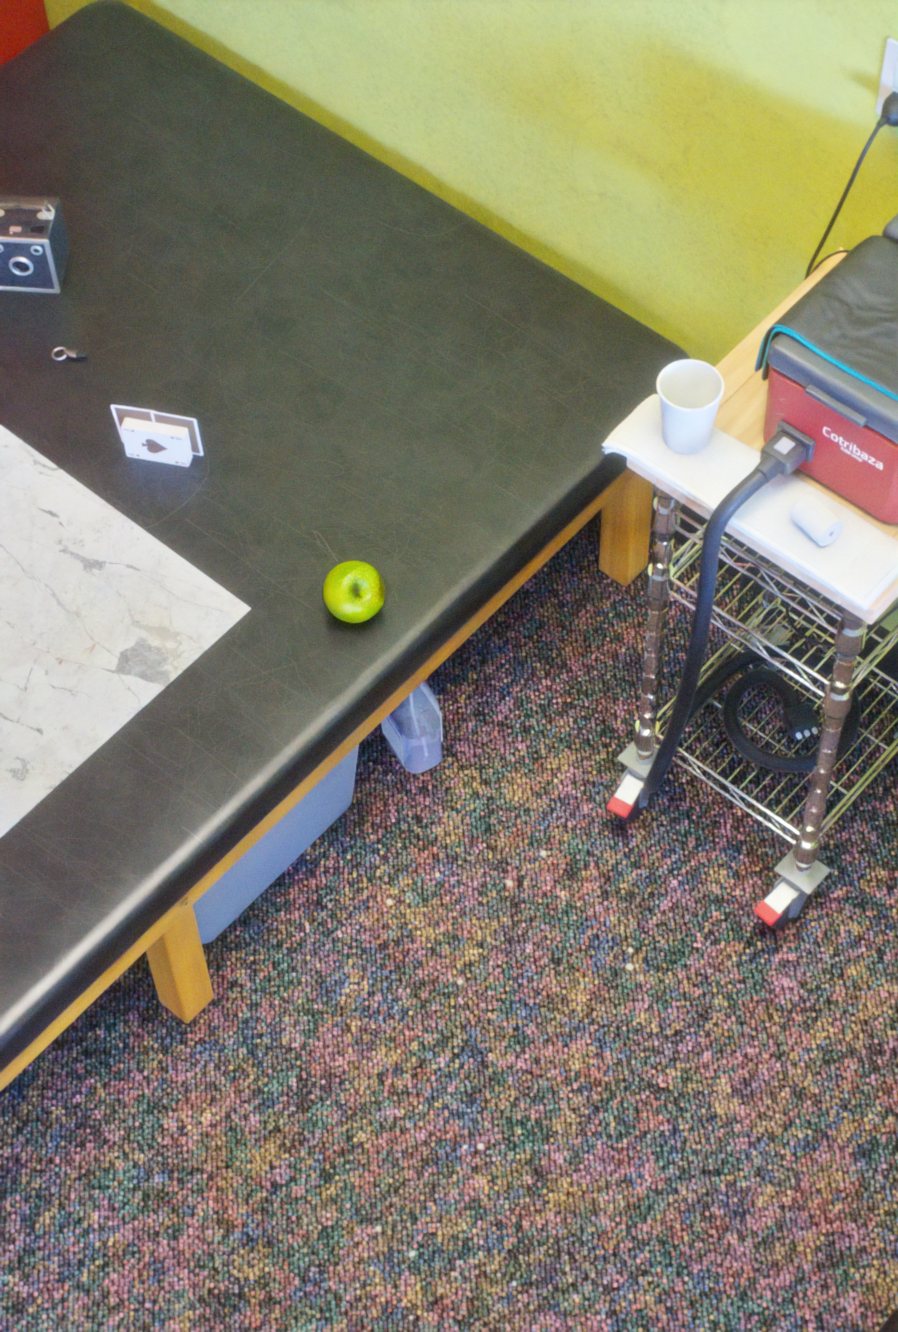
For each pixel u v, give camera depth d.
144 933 3.008
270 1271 3.216
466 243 3.550
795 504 2.811
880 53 2.840
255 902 3.517
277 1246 3.234
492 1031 3.398
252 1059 3.383
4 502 3.306
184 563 3.243
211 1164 3.299
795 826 3.568
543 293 3.494
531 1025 3.402
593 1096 3.342
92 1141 3.321
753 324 3.358
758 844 3.552
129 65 3.768
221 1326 3.177
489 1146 3.305
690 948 3.462
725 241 3.277
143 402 3.398
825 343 2.747
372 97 3.628
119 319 3.483
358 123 3.702
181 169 3.643
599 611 3.784
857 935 3.468
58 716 3.115
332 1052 3.386
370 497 3.299
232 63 3.835
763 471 2.801
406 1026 3.405
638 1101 3.337
